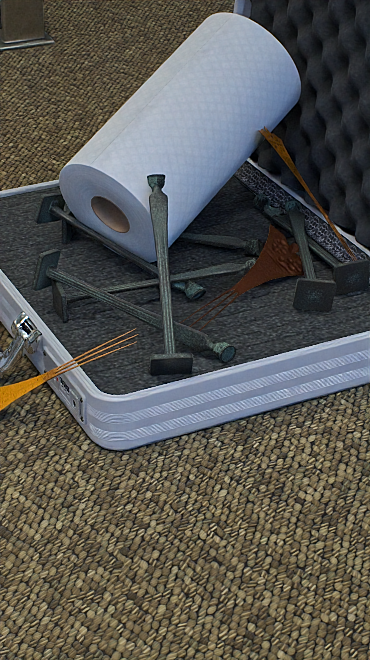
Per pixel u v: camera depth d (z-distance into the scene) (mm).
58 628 1086
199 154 1402
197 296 1398
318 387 1335
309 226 1518
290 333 1345
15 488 1232
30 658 1059
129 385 1270
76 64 2076
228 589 1123
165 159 1384
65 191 1442
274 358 1303
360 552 1160
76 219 1544
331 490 1229
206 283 1424
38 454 1273
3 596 1116
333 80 1477
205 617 1096
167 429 1279
